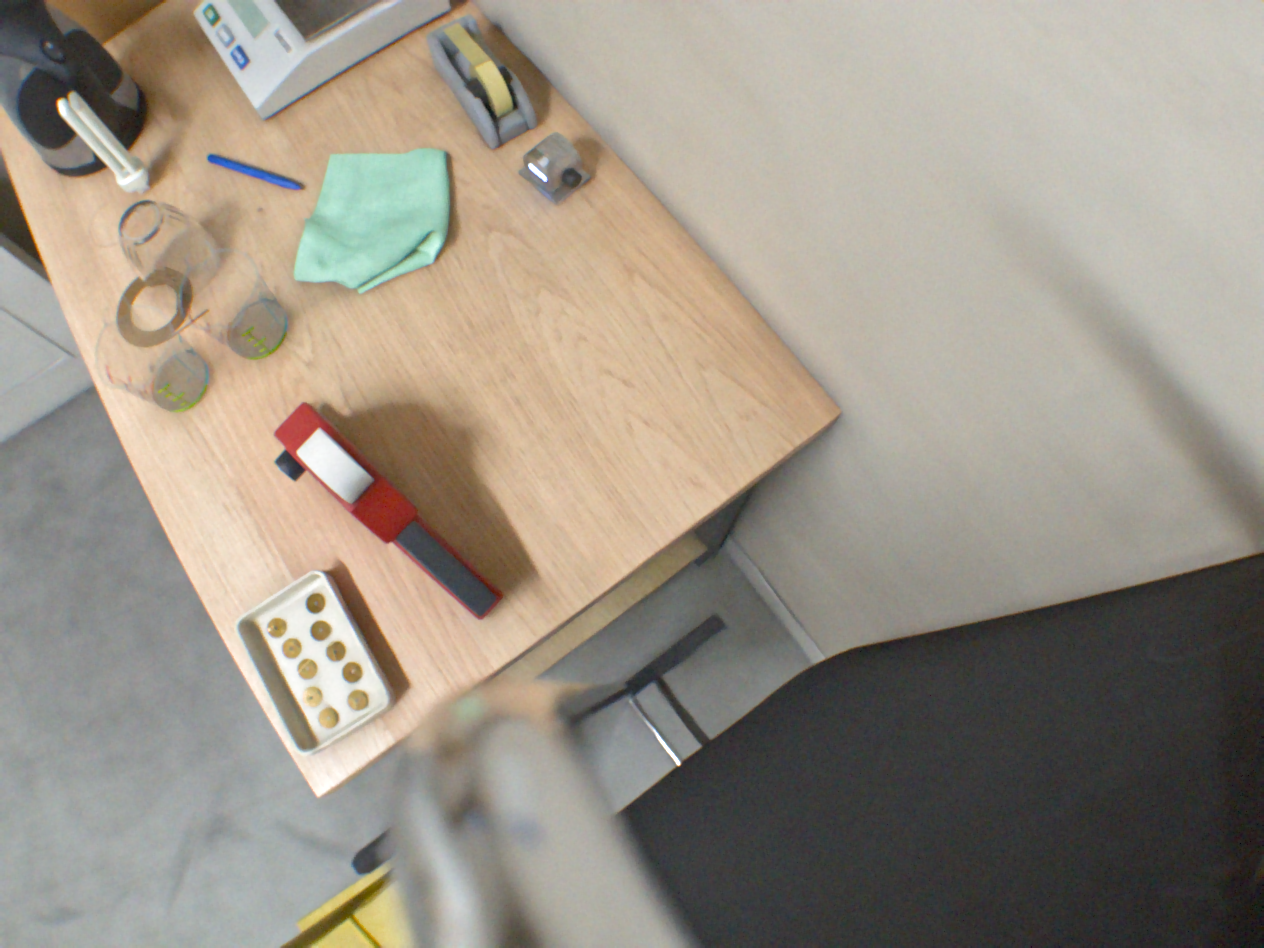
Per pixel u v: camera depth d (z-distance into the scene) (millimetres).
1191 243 317
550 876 66
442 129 852
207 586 721
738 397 768
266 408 767
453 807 75
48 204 839
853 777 452
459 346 783
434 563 650
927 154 439
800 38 467
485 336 786
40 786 1494
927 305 537
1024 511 583
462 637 710
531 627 712
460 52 856
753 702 1557
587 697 179
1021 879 218
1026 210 399
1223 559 411
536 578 724
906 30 388
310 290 801
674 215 818
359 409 766
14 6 650
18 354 1490
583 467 751
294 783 1511
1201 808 188
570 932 63
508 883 66
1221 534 402
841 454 832
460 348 782
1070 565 567
